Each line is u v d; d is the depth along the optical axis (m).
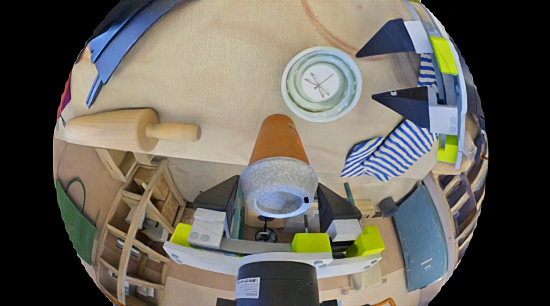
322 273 0.098
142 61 0.156
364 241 0.098
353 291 1.346
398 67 0.156
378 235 0.101
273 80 0.190
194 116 0.226
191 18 0.128
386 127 0.227
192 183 1.803
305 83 0.181
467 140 0.229
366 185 1.770
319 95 0.191
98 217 0.781
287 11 0.129
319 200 0.155
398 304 1.044
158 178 1.358
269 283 0.070
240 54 0.166
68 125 0.152
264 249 0.100
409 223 1.708
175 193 1.772
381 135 0.239
